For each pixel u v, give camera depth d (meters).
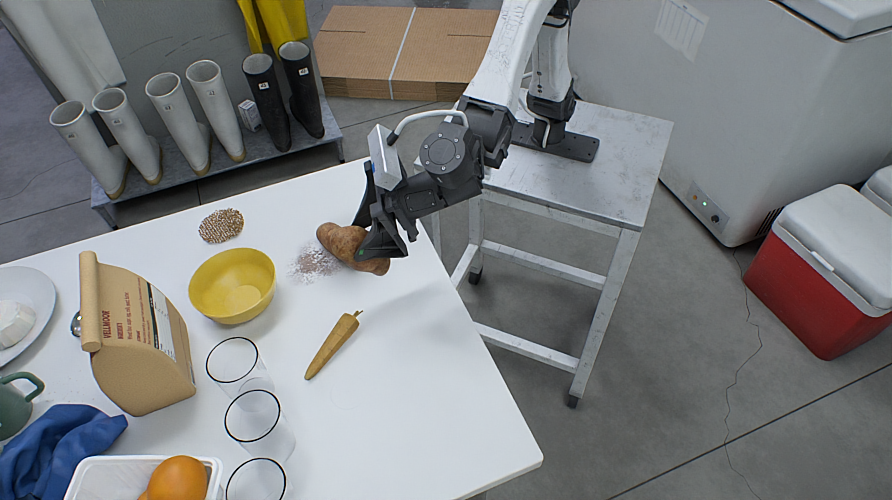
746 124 1.600
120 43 1.923
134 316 0.725
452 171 0.651
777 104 1.479
